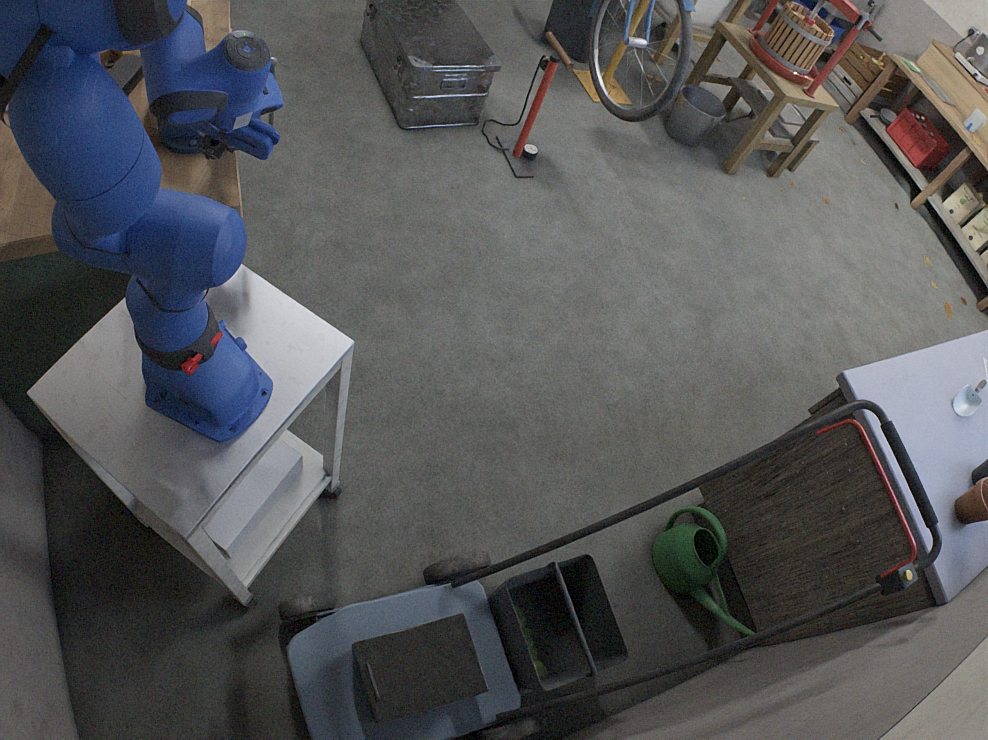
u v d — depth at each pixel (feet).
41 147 1.223
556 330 7.353
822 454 4.802
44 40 1.092
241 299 3.310
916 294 10.465
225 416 2.856
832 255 10.038
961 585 3.789
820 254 9.917
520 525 6.043
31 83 1.148
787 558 5.312
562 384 7.000
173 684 4.396
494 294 7.355
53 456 4.953
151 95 2.255
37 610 3.948
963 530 4.063
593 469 6.580
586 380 7.122
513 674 5.036
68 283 3.415
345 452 5.901
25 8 1.029
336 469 5.058
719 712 3.912
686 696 4.923
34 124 1.170
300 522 5.442
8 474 4.020
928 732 1.930
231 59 2.265
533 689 4.673
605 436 6.825
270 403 3.072
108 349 2.928
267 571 5.135
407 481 5.940
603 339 7.492
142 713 4.183
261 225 6.910
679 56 6.730
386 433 6.121
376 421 6.152
